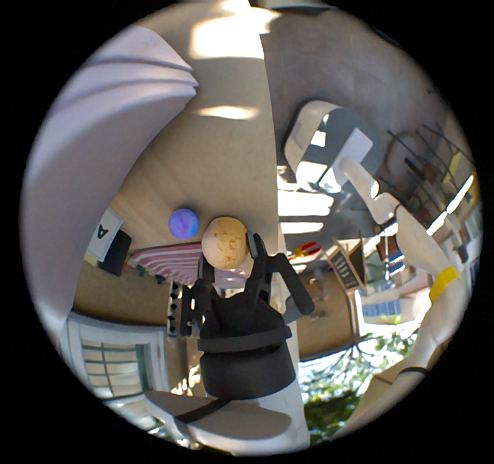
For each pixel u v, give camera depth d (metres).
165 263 0.302
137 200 0.127
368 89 0.288
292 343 0.715
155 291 0.512
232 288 1.075
